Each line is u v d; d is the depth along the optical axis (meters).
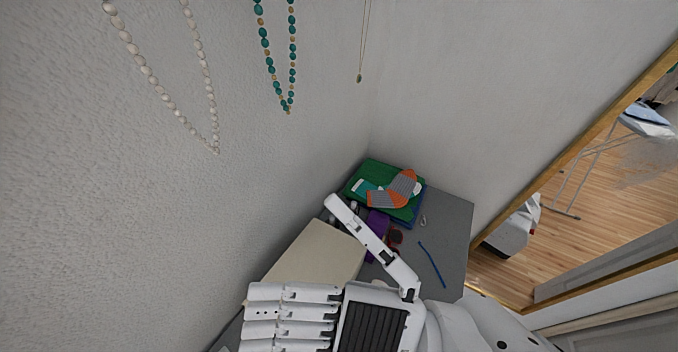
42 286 0.186
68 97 0.157
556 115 0.578
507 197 0.784
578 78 0.517
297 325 0.202
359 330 0.196
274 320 0.203
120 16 0.163
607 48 0.468
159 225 0.256
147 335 0.305
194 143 0.254
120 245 0.227
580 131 0.574
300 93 0.389
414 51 0.645
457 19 0.556
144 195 0.228
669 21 0.413
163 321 0.320
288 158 0.439
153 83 0.164
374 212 0.688
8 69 0.132
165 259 0.281
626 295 0.794
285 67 0.332
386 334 0.199
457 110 0.687
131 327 0.277
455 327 0.196
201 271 0.349
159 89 0.168
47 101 0.150
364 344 0.198
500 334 0.198
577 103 0.544
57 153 0.163
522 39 0.522
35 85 0.143
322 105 0.473
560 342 1.084
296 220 0.595
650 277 0.715
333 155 0.642
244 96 0.288
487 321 0.214
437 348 0.192
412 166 0.901
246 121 0.308
